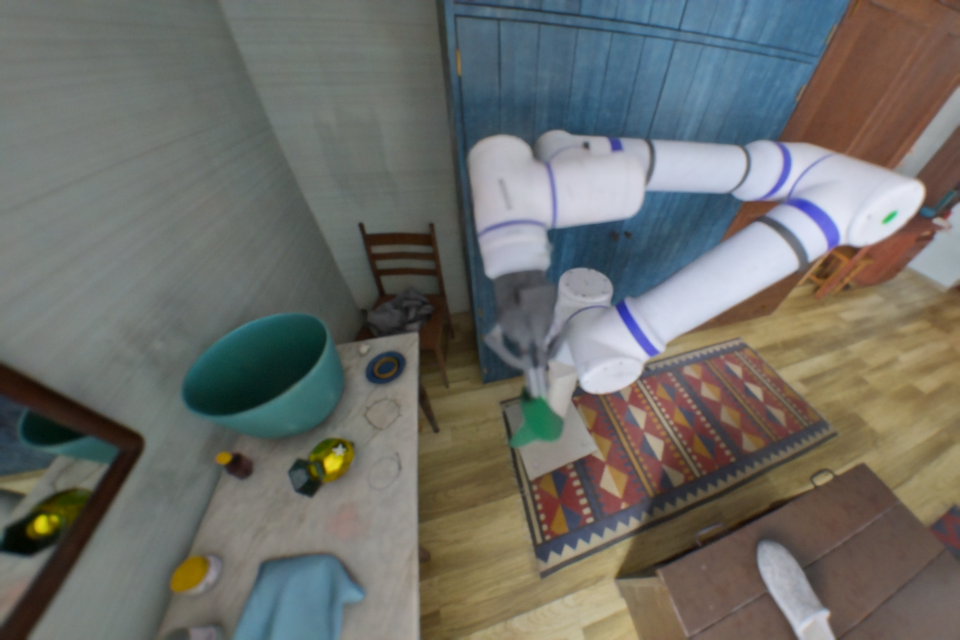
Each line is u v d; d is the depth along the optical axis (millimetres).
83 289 437
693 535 1167
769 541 747
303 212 1248
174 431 559
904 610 647
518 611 975
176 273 617
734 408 1630
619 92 807
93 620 370
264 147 1010
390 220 1467
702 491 1295
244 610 456
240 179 867
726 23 752
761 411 1620
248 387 727
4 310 340
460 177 864
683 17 718
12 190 358
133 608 422
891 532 781
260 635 446
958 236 2580
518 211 365
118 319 486
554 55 706
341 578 502
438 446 1403
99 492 398
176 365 588
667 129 924
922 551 742
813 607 618
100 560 396
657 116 885
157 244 579
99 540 400
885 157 1371
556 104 785
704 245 1382
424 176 1369
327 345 669
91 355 436
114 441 432
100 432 412
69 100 433
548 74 731
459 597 995
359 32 968
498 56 677
